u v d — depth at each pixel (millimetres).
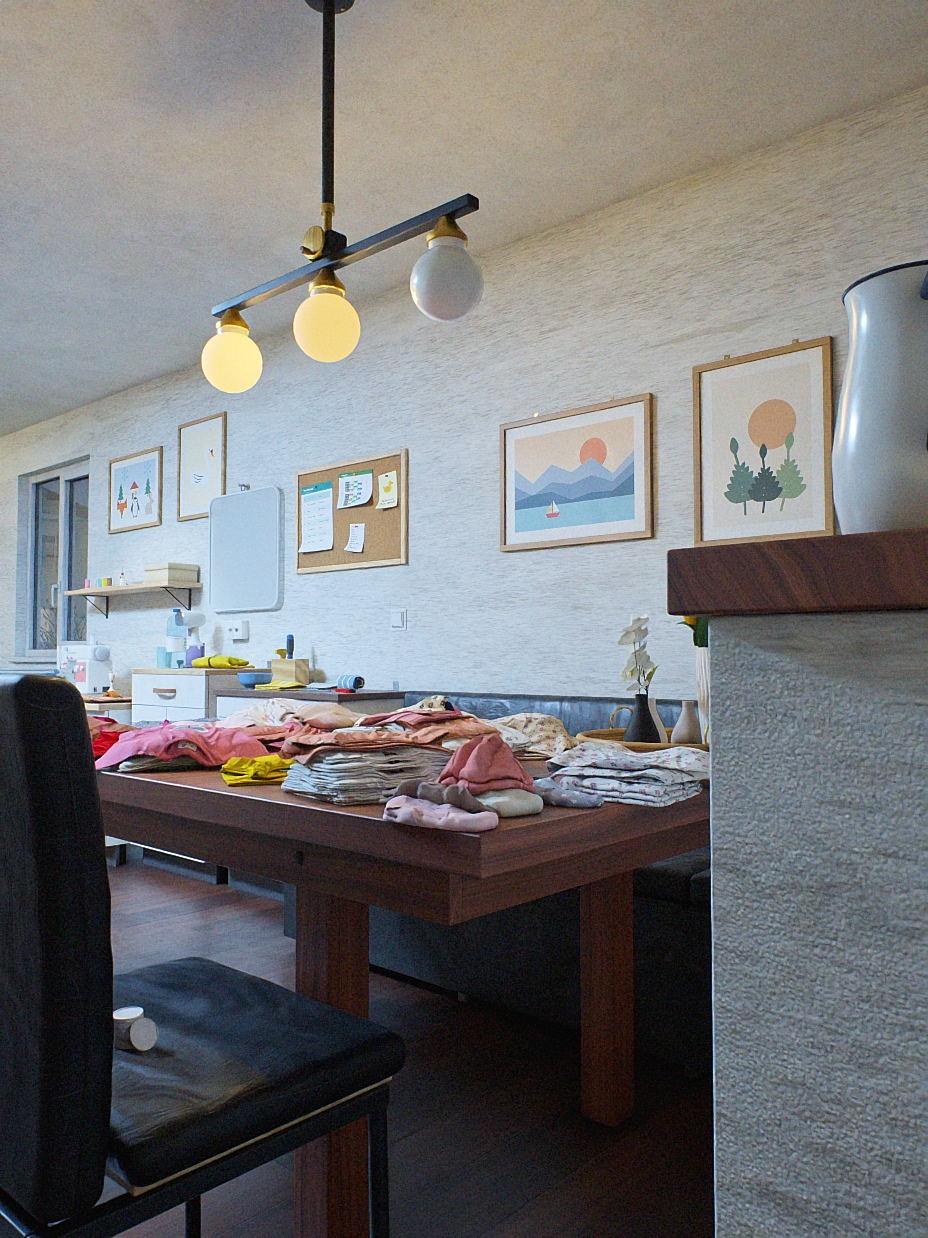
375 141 2744
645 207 3042
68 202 3112
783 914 598
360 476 3918
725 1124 620
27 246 3446
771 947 603
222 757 1709
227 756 1718
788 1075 593
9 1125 936
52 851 897
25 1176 904
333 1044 1166
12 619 6230
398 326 3809
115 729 2205
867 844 565
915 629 550
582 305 3198
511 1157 1796
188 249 3472
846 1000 571
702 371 2866
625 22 2230
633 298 3063
